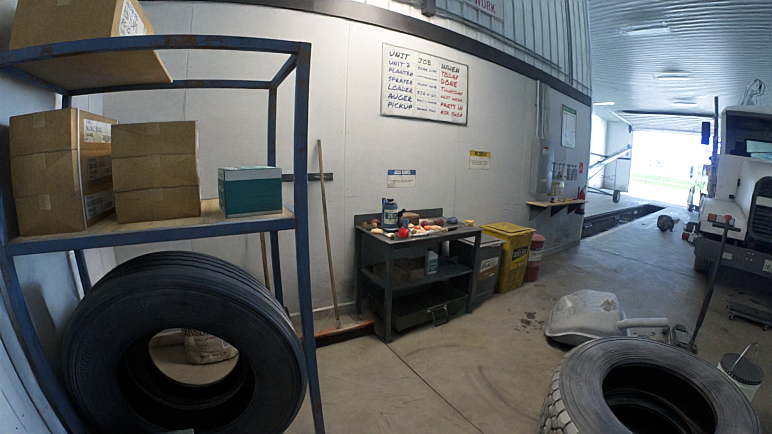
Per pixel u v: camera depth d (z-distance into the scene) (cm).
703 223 275.5
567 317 206.8
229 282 95.4
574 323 194.2
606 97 1321.0
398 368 193.0
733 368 93.0
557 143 400.2
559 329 202.2
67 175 61.1
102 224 76.1
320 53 209.9
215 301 91.4
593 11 552.1
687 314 223.6
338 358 201.3
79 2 48.6
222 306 92.8
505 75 317.0
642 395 108.4
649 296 276.3
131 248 166.5
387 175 262.5
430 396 165.7
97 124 76.6
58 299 82.8
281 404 111.3
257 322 100.6
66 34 49.5
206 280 90.1
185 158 86.7
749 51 390.6
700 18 389.4
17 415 38.6
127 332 76.2
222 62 175.6
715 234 260.5
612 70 915.4
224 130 187.6
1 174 50.5
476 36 284.2
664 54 641.9
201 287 88.6
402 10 235.5
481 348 214.4
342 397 163.1
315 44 206.1
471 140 306.2
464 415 148.8
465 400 160.9
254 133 199.1
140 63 77.6
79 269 99.7
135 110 151.9
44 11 42.7
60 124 56.7
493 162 330.3
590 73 433.0
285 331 107.9
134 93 148.8
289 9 189.0
